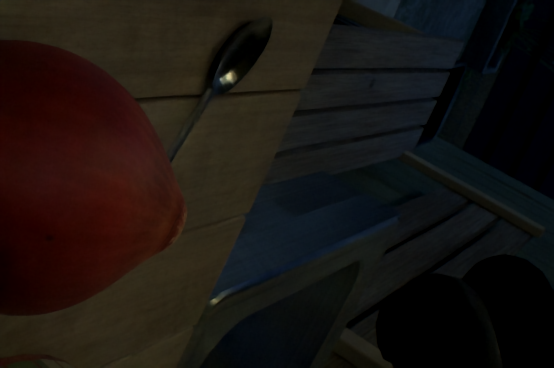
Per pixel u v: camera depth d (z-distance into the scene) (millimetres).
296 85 438
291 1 390
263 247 686
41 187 198
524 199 2702
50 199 199
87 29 290
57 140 201
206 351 625
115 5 295
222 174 423
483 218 2080
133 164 211
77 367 410
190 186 404
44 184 199
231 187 439
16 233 200
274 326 936
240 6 357
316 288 905
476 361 65
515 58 4218
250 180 453
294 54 419
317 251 716
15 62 211
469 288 69
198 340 595
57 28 278
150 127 225
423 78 2124
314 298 907
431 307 68
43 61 213
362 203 871
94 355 418
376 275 1515
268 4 375
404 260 1629
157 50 327
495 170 2904
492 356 66
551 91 4121
